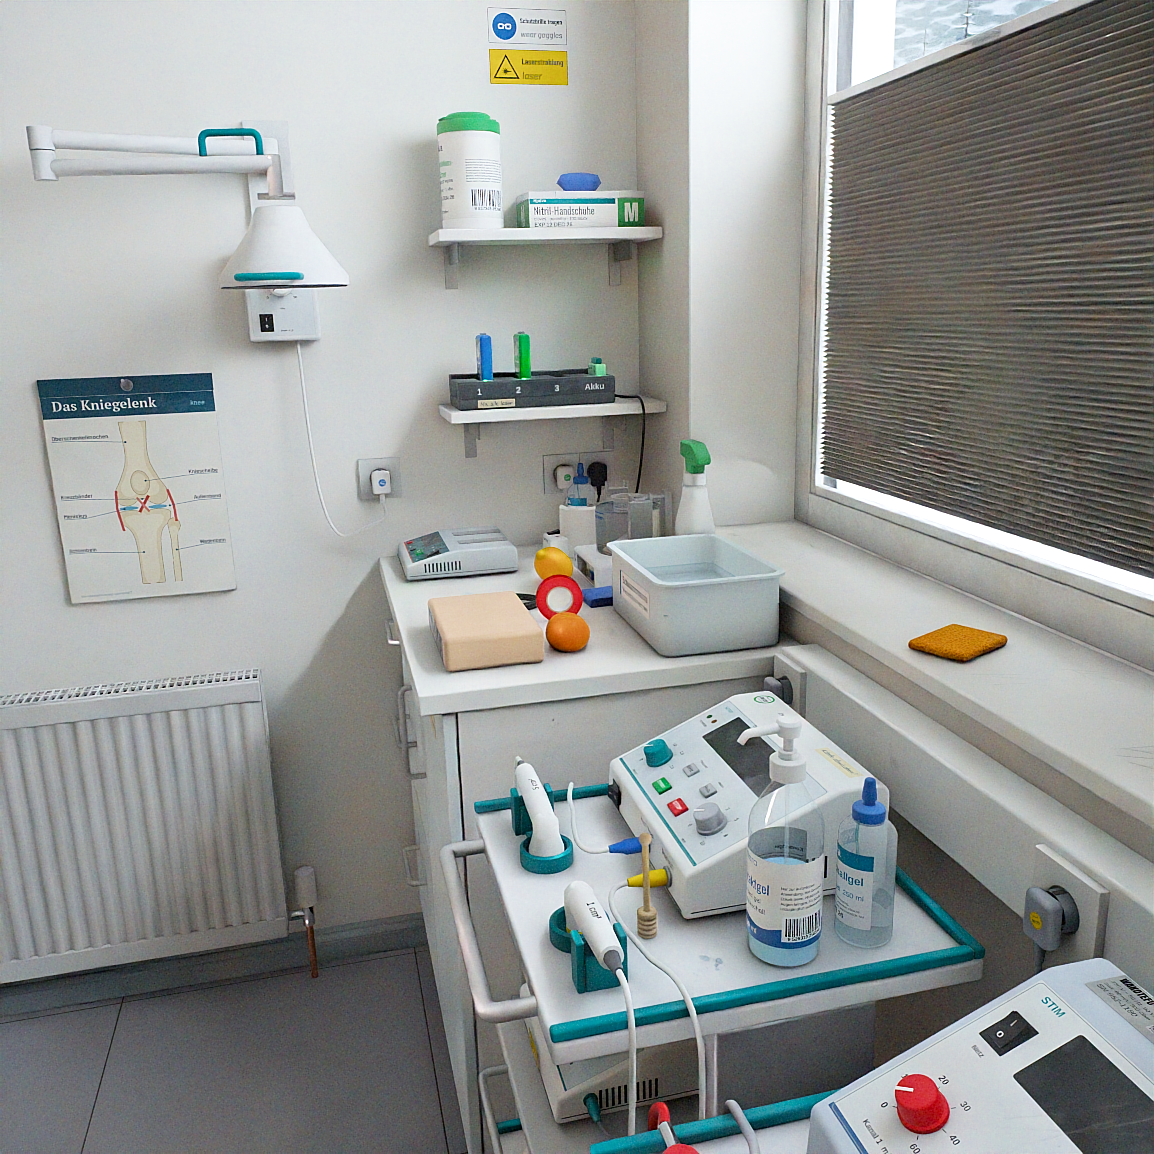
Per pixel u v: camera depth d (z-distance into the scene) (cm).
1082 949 87.4
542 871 113.3
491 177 184.6
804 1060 94.7
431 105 192.0
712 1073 93.4
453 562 189.8
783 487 195.3
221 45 181.4
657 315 199.4
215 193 186.7
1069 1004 71.5
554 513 216.7
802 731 118.3
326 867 223.3
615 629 158.5
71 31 175.4
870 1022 95.6
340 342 198.1
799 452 192.1
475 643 141.3
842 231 171.2
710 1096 94.6
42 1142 179.5
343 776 219.3
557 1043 87.5
